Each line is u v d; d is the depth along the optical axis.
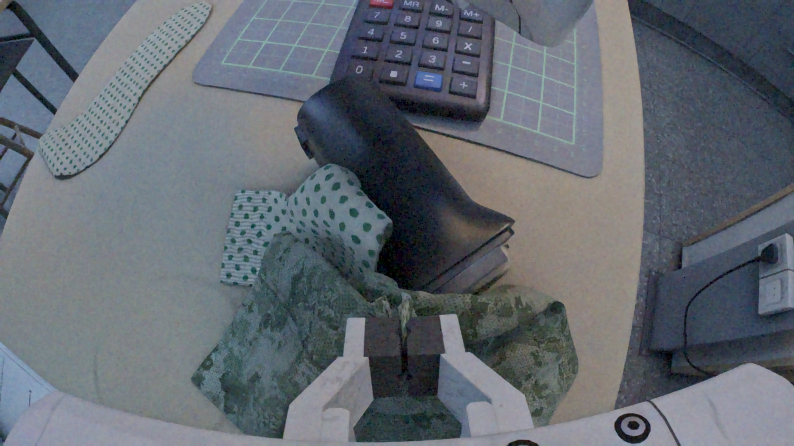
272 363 0.148
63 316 0.183
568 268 0.210
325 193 0.145
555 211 0.221
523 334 0.180
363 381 0.092
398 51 0.230
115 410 0.060
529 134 0.234
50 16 1.344
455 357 0.091
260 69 0.243
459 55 0.234
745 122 1.235
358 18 0.240
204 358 0.185
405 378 0.115
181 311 0.192
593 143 0.235
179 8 0.271
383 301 0.112
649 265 0.996
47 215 0.204
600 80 0.255
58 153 0.211
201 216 0.210
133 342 0.184
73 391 0.167
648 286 0.971
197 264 0.201
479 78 0.229
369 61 0.230
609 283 0.208
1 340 0.168
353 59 0.230
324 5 0.266
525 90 0.245
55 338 0.177
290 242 0.162
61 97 1.125
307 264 0.141
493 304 0.148
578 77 0.253
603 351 0.195
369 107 0.174
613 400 0.186
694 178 1.105
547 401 0.162
